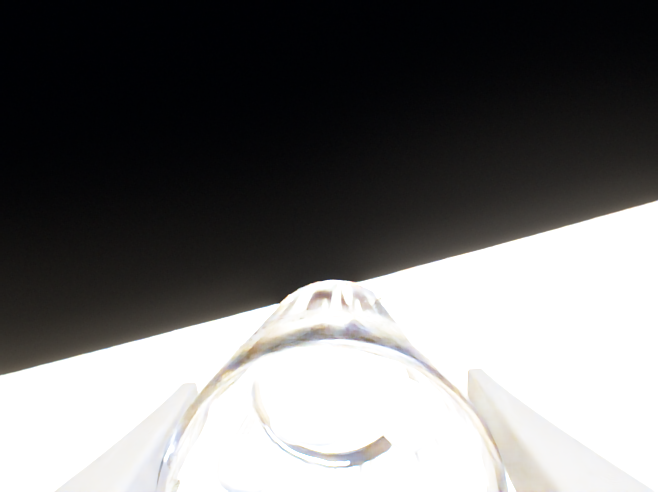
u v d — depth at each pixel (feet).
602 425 1.575
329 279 3.161
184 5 1.913
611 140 3.210
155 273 2.685
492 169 3.020
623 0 2.552
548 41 2.566
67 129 2.060
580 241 2.492
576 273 2.271
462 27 2.358
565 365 1.809
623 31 2.681
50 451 1.678
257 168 2.483
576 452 0.231
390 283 2.338
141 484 0.240
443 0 2.242
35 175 2.135
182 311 2.924
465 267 2.393
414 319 2.107
